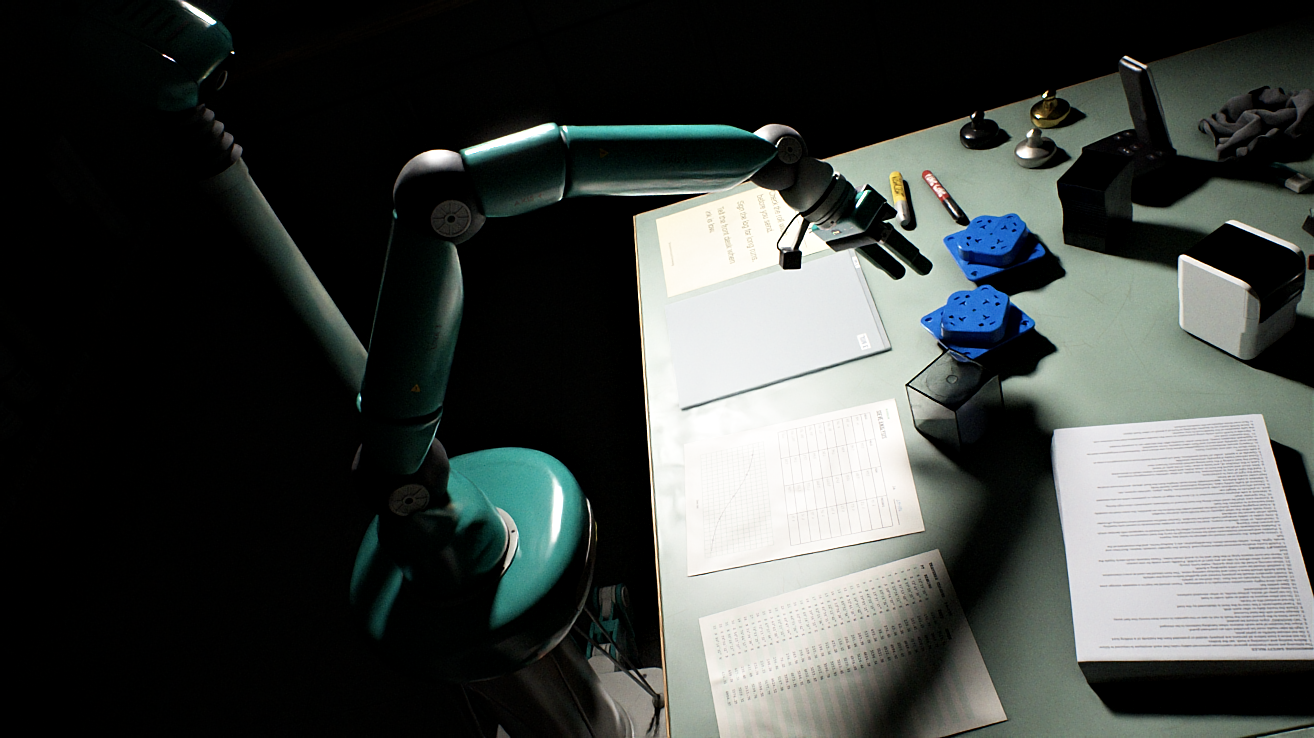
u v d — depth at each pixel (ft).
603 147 3.974
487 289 11.488
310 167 10.767
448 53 10.050
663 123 10.642
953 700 3.570
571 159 3.931
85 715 8.910
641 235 6.009
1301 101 4.857
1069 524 3.783
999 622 3.719
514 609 4.711
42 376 11.273
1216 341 4.212
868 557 4.067
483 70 10.179
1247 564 3.481
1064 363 4.438
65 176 12.182
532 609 4.725
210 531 10.077
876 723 3.595
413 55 10.045
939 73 10.436
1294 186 4.701
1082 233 4.815
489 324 11.032
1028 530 3.938
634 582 8.141
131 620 9.550
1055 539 3.878
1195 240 4.698
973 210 5.292
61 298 11.700
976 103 10.761
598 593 7.115
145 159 12.957
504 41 10.000
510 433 9.757
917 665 3.696
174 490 10.689
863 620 3.882
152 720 8.646
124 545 10.321
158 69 3.685
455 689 6.919
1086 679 3.464
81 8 3.685
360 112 10.400
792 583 4.089
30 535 9.892
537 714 5.447
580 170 3.951
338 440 10.450
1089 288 4.690
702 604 4.147
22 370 10.494
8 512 9.711
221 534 9.998
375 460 4.378
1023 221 4.887
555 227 11.483
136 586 9.850
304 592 9.137
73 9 3.656
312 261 13.053
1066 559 3.809
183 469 10.888
